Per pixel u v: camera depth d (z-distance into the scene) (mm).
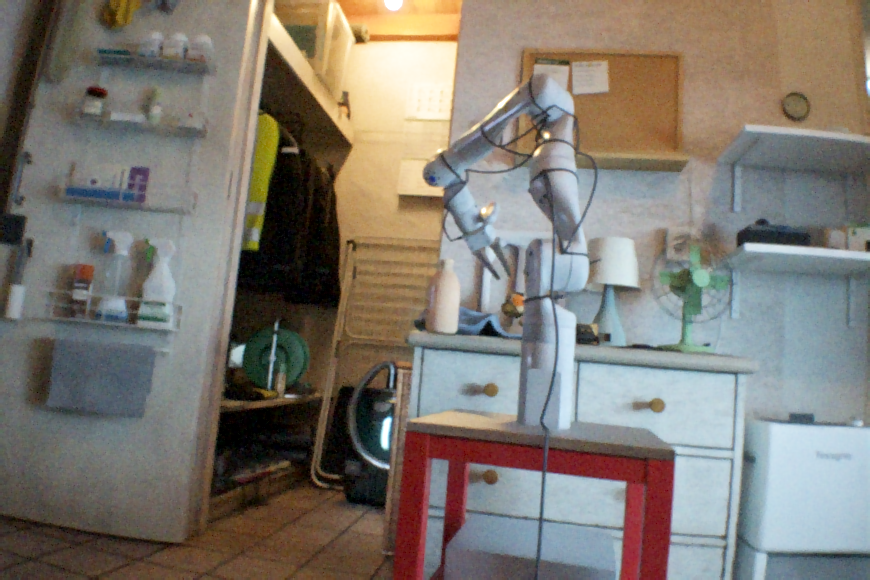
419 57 3374
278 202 2558
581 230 1134
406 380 2008
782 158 1719
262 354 2820
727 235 1793
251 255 2489
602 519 1389
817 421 1688
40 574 1393
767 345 1737
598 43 1925
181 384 1880
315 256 2847
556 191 1176
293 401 2766
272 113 2738
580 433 996
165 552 1752
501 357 1469
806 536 1377
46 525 1792
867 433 1385
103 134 1935
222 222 1974
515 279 1864
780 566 1521
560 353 1070
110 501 1817
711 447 1407
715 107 1846
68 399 1769
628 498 1196
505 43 1969
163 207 1871
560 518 1402
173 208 1935
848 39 1811
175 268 1913
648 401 1409
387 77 3385
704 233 1803
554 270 1068
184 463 1856
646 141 1853
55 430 1820
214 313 2005
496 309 1861
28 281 1859
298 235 2539
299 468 2976
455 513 1265
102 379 1785
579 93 1896
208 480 2009
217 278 2009
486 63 1969
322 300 3156
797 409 1702
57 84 1934
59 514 1792
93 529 1801
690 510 1365
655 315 1793
